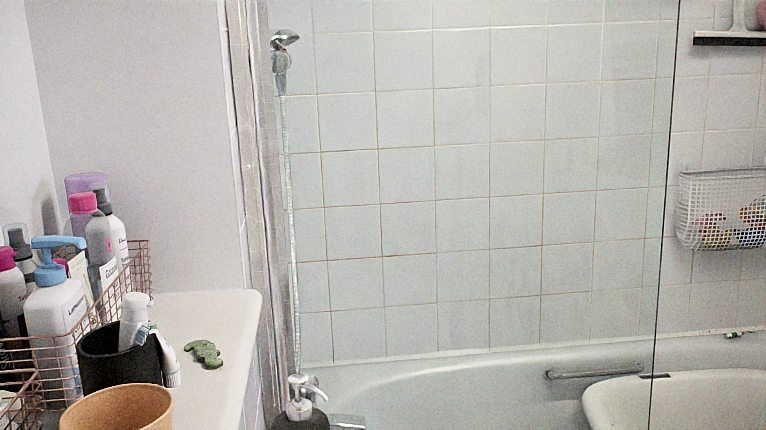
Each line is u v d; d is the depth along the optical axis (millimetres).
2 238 818
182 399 733
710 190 1934
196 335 897
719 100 1873
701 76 1851
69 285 724
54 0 926
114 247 897
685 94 1858
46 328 692
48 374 704
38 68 946
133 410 597
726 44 1795
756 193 1830
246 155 1092
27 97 915
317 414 920
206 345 850
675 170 1913
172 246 1031
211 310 981
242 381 785
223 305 998
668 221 1951
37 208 924
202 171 1006
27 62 922
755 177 1816
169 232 1025
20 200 873
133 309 636
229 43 1068
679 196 1878
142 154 991
